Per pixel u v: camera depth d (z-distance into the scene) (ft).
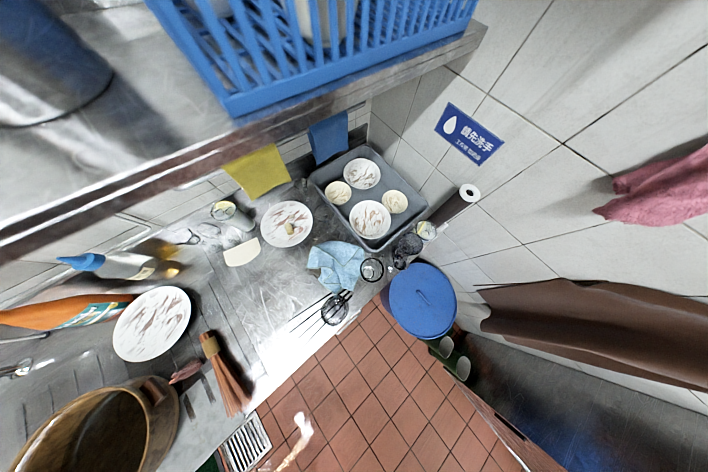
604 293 1.406
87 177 0.440
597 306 1.491
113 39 0.670
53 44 0.459
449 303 3.089
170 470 1.328
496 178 1.577
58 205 0.416
